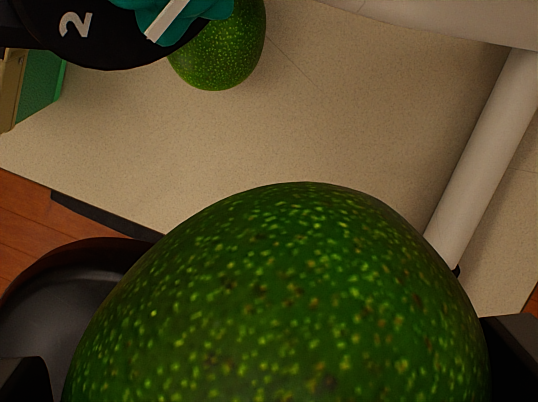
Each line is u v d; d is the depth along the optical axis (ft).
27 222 4.444
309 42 1.298
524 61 1.155
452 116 1.303
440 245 1.299
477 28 0.923
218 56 1.144
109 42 0.583
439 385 0.240
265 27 1.198
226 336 0.238
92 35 0.569
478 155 1.228
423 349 0.240
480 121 1.229
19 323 2.684
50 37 0.545
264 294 0.243
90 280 2.557
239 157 1.406
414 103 1.306
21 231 4.478
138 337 0.255
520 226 1.359
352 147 1.359
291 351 0.232
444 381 0.242
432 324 0.247
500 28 0.959
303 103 1.343
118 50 0.593
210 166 1.424
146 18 0.527
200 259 0.262
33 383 0.303
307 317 0.236
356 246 0.255
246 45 1.156
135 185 1.470
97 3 0.556
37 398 0.307
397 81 1.297
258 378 0.230
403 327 0.240
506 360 0.283
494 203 1.351
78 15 0.551
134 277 0.283
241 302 0.243
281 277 0.246
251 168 1.411
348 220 0.266
